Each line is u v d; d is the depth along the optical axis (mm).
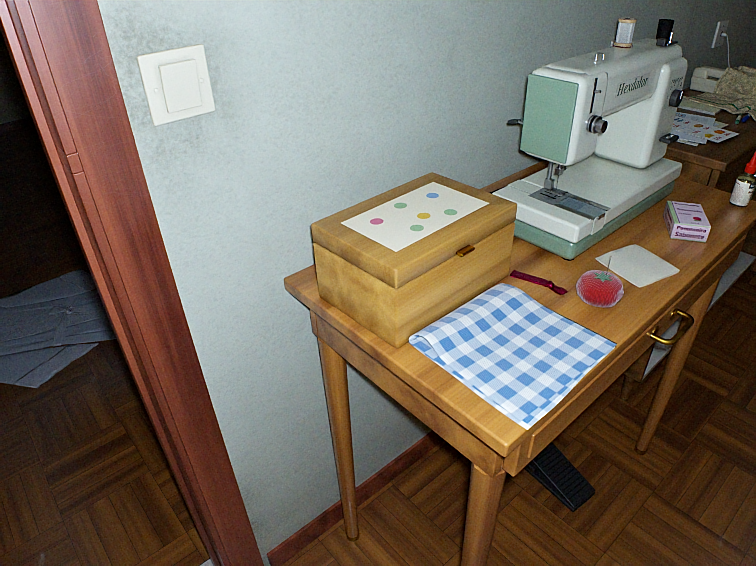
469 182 1095
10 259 2428
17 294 2177
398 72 848
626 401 1600
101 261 678
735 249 986
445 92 938
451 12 868
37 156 3585
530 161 1216
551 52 1096
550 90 760
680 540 1228
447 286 724
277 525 1155
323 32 729
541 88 770
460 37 906
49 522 1316
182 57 611
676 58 898
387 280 652
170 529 1300
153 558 1237
